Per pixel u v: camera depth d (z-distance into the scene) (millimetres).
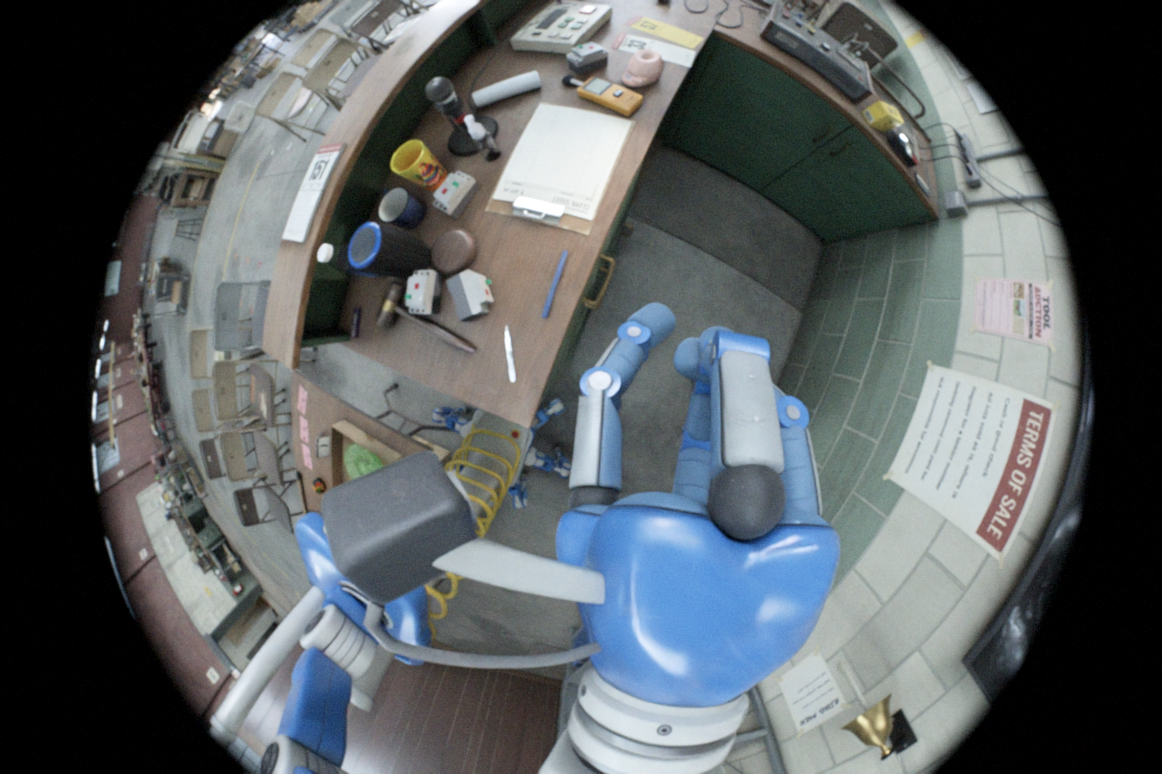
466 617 2067
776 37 235
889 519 544
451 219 497
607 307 1398
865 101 282
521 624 2047
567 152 454
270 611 3026
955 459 356
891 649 287
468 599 1983
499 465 1261
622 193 483
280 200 1095
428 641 425
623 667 51
